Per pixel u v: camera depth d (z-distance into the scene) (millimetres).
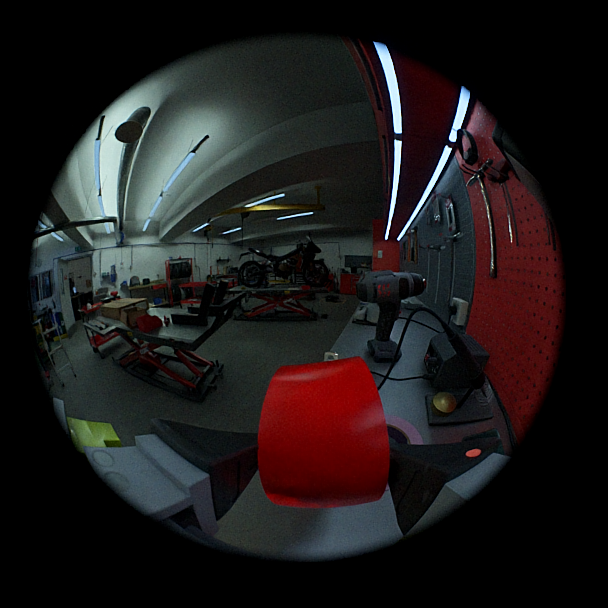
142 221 3014
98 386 521
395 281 284
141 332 839
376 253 2315
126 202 1647
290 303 3756
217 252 6124
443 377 181
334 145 924
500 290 145
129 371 1016
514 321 87
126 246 2717
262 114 882
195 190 2096
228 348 2107
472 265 280
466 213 260
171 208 2875
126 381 886
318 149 1010
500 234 119
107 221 970
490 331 173
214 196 1874
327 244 6868
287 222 5016
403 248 1614
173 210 2781
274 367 1738
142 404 735
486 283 207
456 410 114
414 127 178
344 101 633
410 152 316
